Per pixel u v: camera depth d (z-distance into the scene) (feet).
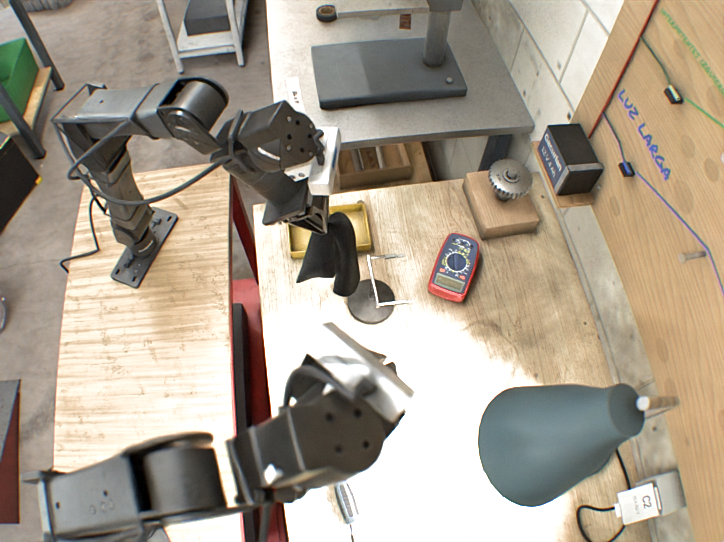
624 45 2.209
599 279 3.041
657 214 2.241
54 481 1.292
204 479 1.070
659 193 2.197
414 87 3.601
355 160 6.108
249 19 8.373
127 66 7.832
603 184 2.705
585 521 2.569
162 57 7.913
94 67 7.859
